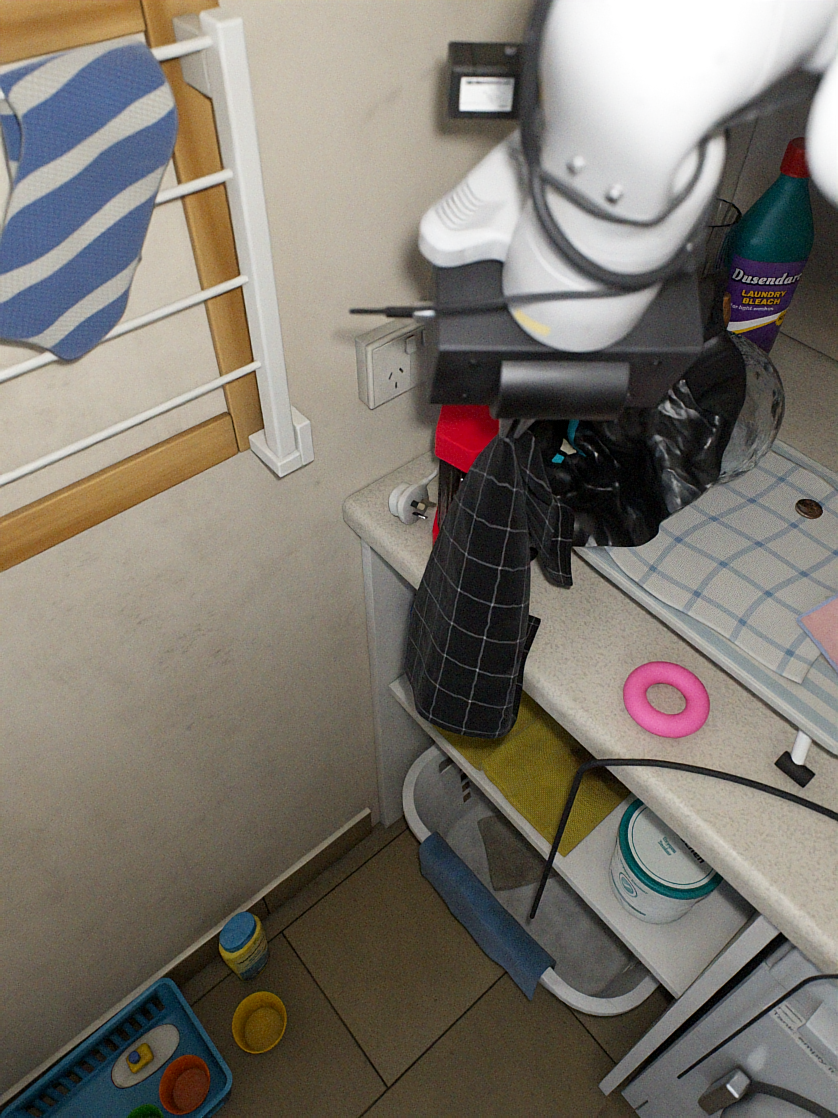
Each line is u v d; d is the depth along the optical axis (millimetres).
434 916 1494
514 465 631
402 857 1562
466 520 678
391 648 1163
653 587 728
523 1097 1321
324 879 1535
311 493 875
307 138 624
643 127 248
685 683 743
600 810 1098
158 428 692
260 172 539
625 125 251
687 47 226
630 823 962
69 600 742
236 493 800
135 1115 1274
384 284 764
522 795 1106
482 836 1562
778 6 230
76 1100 1314
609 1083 1276
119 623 801
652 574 739
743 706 748
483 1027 1382
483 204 404
